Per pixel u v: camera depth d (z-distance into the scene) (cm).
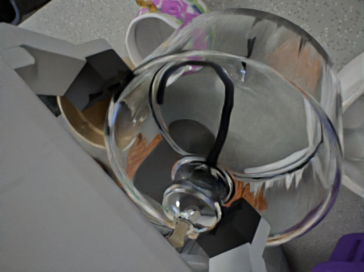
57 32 41.7
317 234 42.6
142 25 32.6
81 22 39.1
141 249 6.6
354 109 28.5
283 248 47.0
